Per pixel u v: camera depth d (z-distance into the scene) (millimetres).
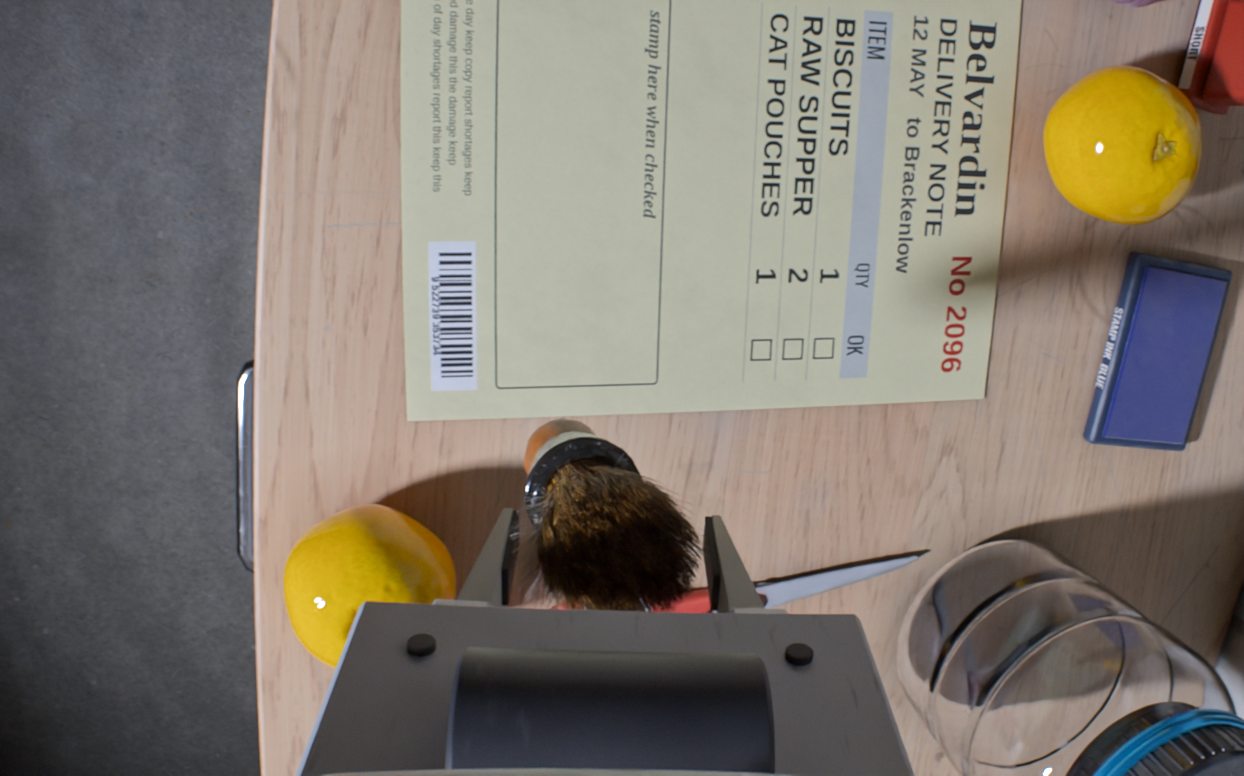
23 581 1147
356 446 463
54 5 1008
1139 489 578
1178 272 532
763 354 498
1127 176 449
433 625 211
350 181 434
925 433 532
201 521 1185
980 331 524
